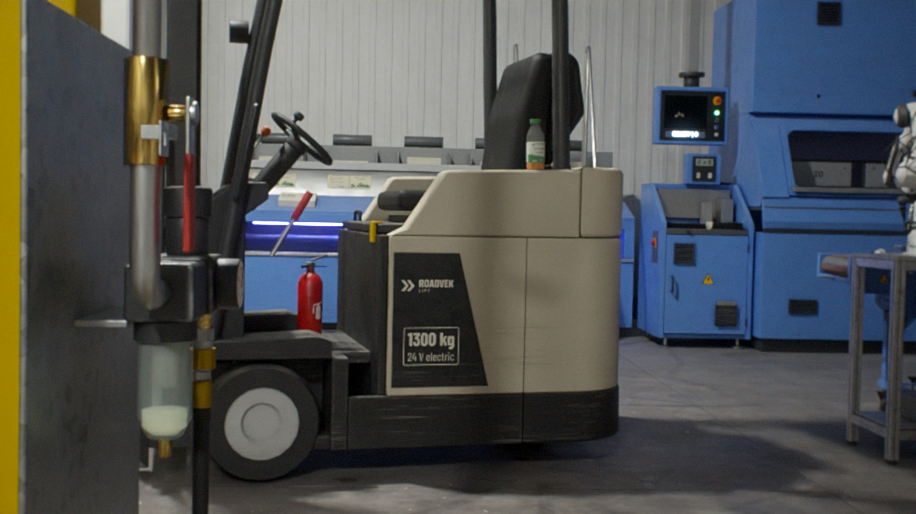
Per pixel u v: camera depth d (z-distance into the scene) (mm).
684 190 8214
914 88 8062
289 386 3780
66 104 842
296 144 4107
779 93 8012
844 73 8031
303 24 9787
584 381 4052
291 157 4111
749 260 7851
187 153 801
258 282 8343
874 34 8030
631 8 9943
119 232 1008
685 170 8206
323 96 9824
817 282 7730
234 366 3838
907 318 5239
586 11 9913
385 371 3878
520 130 4259
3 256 886
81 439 900
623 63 9960
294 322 4589
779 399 5760
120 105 1003
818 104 8031
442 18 9853
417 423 3891
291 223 3867
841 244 7727
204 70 9760
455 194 3889
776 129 7959
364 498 3604
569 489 3780
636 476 3990
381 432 3858
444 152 9321
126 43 6139
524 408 3986
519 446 4456
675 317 7841
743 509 3576
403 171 8978
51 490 825
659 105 8172
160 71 799
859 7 8015
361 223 4264
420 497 3632
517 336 3975
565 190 3997
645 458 4289
